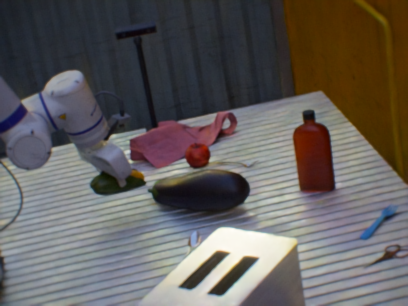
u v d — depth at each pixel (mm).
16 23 3984
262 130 2729
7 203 2537
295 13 3843
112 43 4086
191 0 4061
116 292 2014
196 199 2249
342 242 2060
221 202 2229
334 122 2689
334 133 2616
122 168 2209
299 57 3956
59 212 2436
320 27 3403
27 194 2570
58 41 4051
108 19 4044
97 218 2362
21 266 2193
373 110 2867
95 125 2187
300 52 3909
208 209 2261
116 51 4104
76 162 2725
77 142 2204
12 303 2042
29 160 2012
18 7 3970
